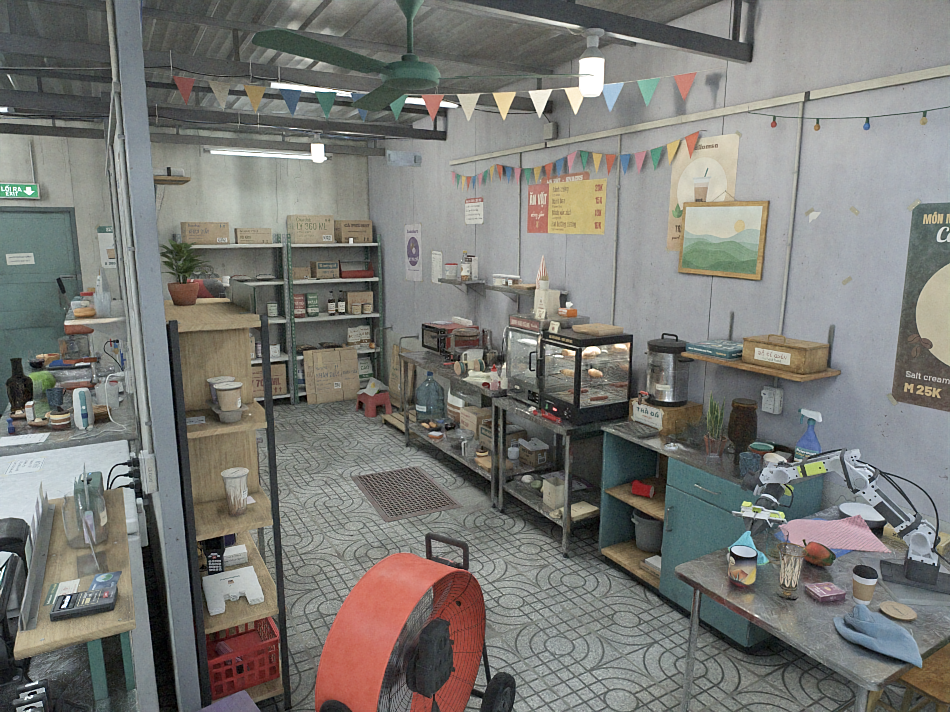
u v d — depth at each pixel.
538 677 2.661
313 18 3.255
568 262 4.299
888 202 2.519
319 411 6.587
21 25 3.326
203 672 2.278
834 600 1.919
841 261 2.705
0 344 5.839
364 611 1.944
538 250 4.581
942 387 2.412
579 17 2.466
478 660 2.324
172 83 4.543
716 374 3.326
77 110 4.243
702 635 2.940
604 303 4.026
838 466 2.067
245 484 2.340
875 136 2.538
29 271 5.859
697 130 3.286
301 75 3.456
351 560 3.607
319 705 1.907
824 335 2.800
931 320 2.424
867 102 2.552
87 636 1.218
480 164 5.156
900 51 2.428
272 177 6.762
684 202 3.384
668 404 3.320
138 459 1.995
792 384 2.955
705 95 3.223
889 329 2.561
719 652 2.820
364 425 6.118
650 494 3.379
